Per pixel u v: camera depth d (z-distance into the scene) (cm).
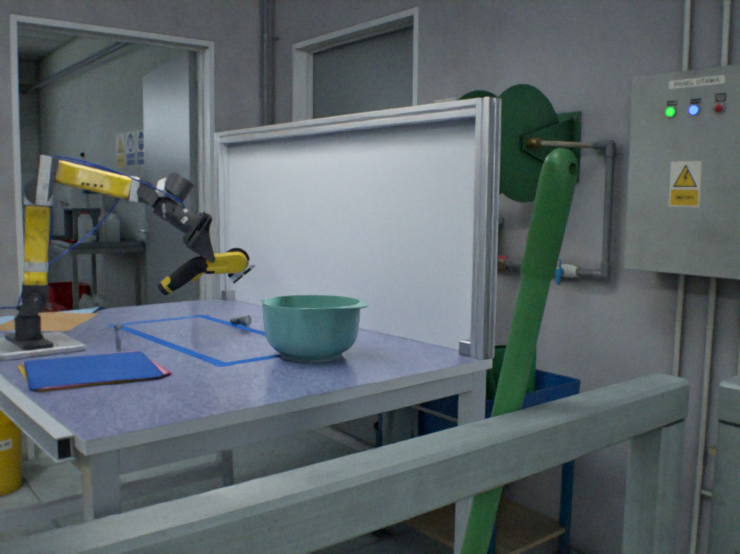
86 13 330.5
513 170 228.7
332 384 148.8
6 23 309.7
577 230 245.6
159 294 449.3
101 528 36.3
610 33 230.1
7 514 225.8
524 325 56.5
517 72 261.3
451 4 285.1
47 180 172.5
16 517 226.3
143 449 119.6
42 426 119.4
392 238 200.0
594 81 236.2
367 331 208.5
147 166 458.1
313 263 229.4
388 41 333.2
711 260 191.8
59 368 155.1
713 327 208.3
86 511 117.4
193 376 153.9
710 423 212.1
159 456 121.6
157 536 35.9
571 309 249.6
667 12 214.1
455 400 227.9
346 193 214.2
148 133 452.6
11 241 320.4
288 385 147.5
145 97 454.8
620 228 232.4
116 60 588.0
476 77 277.3
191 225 189.3
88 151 659.8
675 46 213.0
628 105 227.0
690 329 215.5
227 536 38.2
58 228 756.6
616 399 61.3
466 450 49.5
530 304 56.0
